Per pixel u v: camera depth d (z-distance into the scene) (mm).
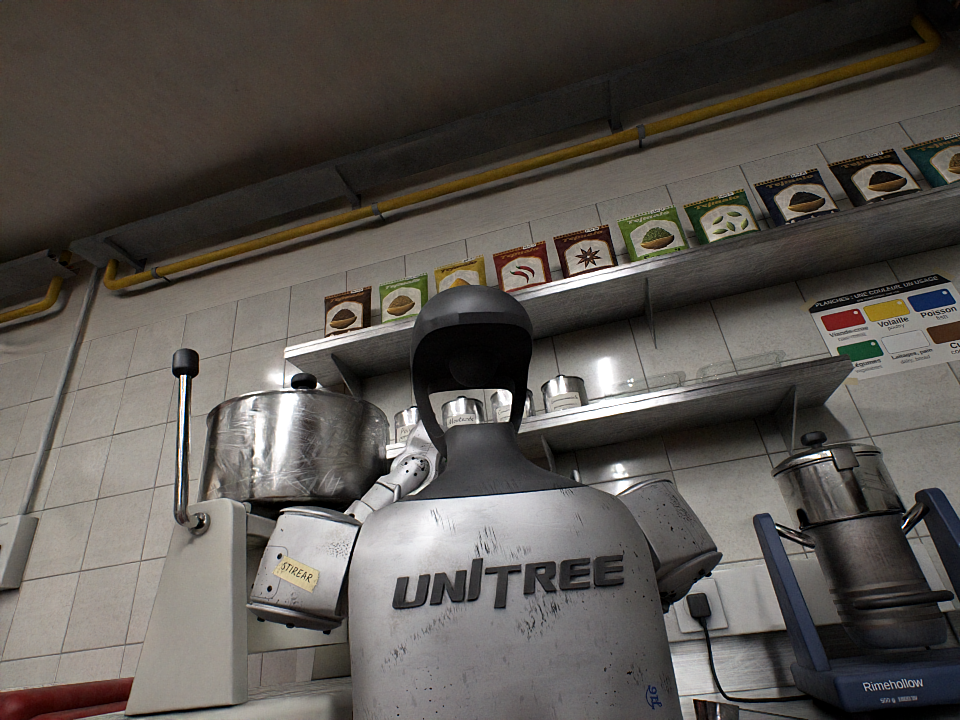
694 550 386
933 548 987
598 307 1294
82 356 1868
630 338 1337
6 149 1656
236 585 629
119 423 1680
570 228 1538
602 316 1334
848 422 1119
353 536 359
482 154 1774
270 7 1378
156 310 1872
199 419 1599
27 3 1311
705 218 1307
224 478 763
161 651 607
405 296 1450
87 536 1521
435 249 1643
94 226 1973
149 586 1396
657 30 1542
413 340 448
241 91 1571
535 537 341
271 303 1732
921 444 1066
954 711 616
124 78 1500
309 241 1815
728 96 1598
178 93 1556
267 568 366
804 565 970
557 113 1606
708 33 1566
